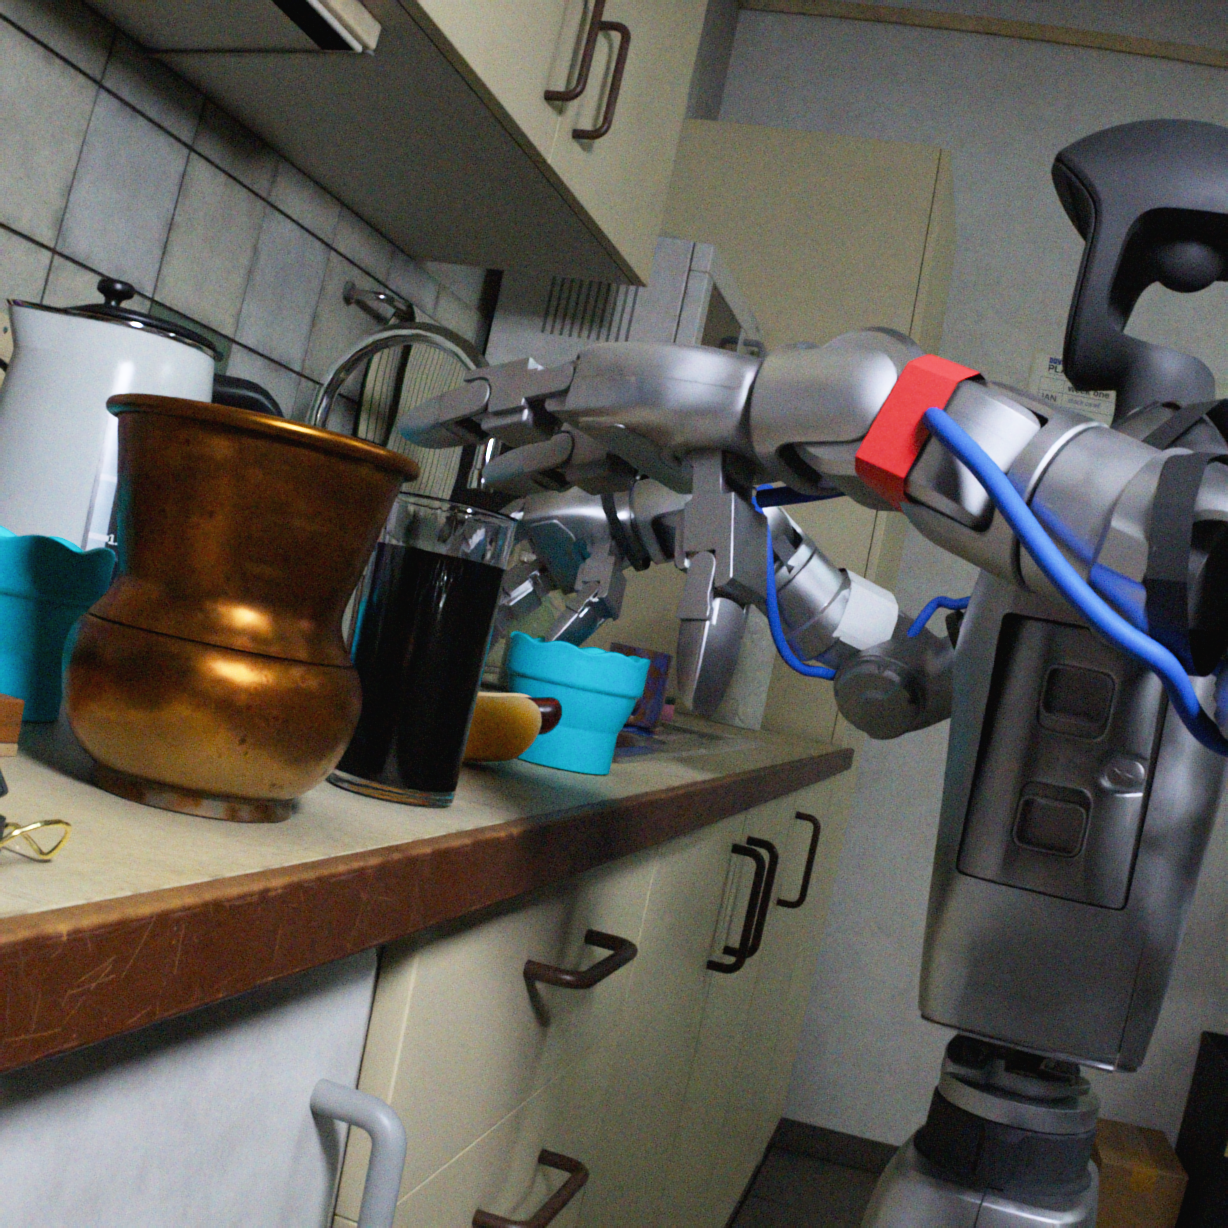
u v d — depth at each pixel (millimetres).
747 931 1332
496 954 681
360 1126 506
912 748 2820
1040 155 2848
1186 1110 2558
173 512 453
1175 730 570
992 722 613
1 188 1008
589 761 909
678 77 1601
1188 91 2770
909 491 442
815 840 1805
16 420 745
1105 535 386
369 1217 500
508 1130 764
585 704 898
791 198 2351
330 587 480
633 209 1535
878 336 471
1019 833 606
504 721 788
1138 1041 591
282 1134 491
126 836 403
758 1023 1907
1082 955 585
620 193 1480
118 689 444
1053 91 2851
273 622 464
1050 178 2838
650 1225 1347
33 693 581
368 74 1118
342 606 495
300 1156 510
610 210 1459
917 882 2792
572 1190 793
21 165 1023
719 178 2389
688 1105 1421
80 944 300
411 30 1010
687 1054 1341
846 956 2817
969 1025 622
